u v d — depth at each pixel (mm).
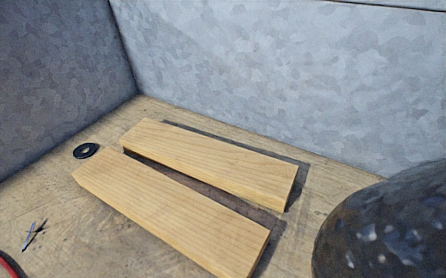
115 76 666
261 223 422
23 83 489
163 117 655
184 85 626
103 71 630
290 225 418
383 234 209
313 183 480
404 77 365
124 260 384
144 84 712
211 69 547
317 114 479
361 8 340
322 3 360
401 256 192
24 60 478
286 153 542
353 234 232
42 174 521
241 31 454
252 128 595
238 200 458
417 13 314
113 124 640
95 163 488
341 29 368
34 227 431
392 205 218
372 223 222
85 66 586
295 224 419
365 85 400
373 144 457
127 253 392
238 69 510
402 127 411
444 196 186
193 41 525
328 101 450
